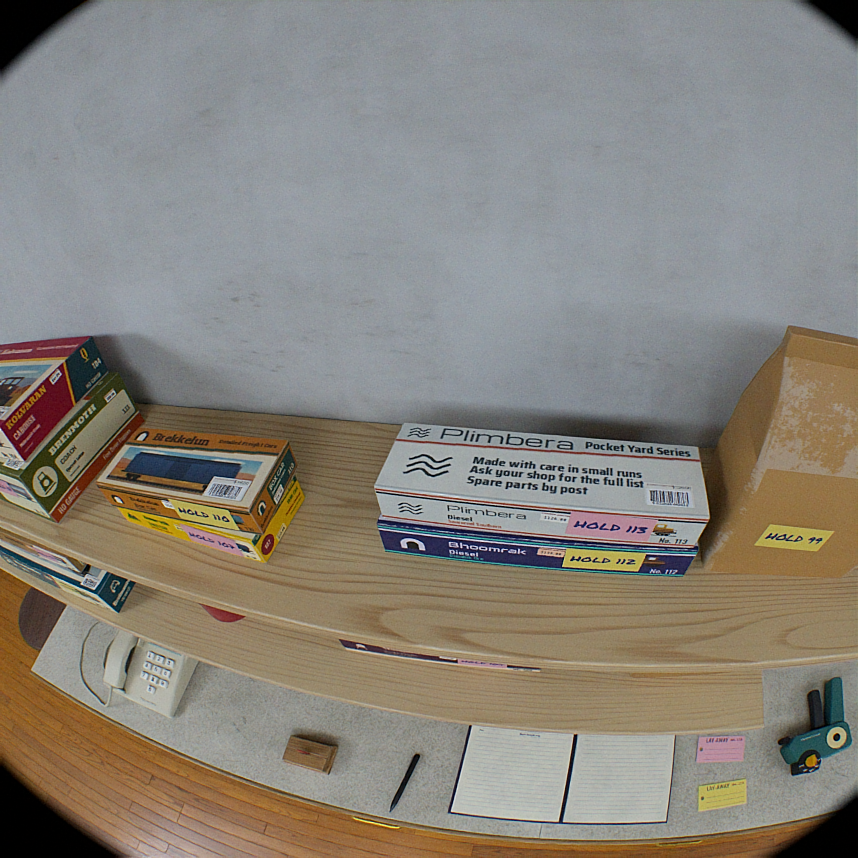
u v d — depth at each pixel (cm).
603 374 47.2
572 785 66.6
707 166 31.4
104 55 29.6
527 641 35.2
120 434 55.6
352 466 51.8
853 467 27.6
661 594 37.2
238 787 128.9
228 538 40.5
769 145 28.5
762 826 51.3
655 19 23.9
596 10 24.5
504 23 26.7
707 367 44.1
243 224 42.6
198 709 81.1
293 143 36.3
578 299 42.3
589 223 37.3
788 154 28.4
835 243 32.1
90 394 50.9
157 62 30.7
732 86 26.1
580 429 52.6
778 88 24.9
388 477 37.7
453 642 35.6
